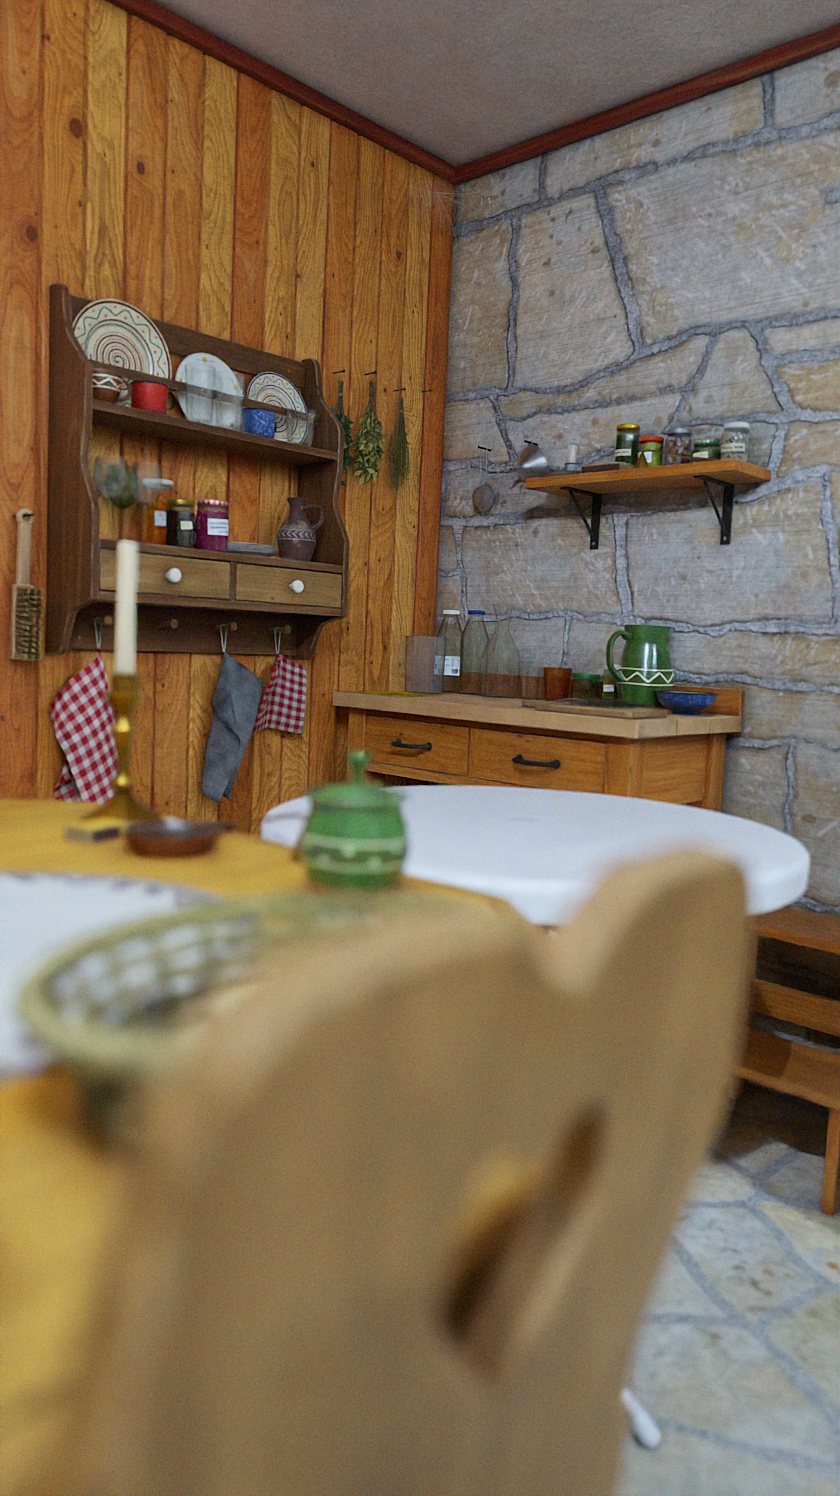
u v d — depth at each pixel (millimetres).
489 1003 297
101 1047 402
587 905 361
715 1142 2108
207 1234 227
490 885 1182
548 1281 383
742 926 446
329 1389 280
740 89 2328
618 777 2111
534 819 1599
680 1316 1550
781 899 1302
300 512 2469
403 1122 277
